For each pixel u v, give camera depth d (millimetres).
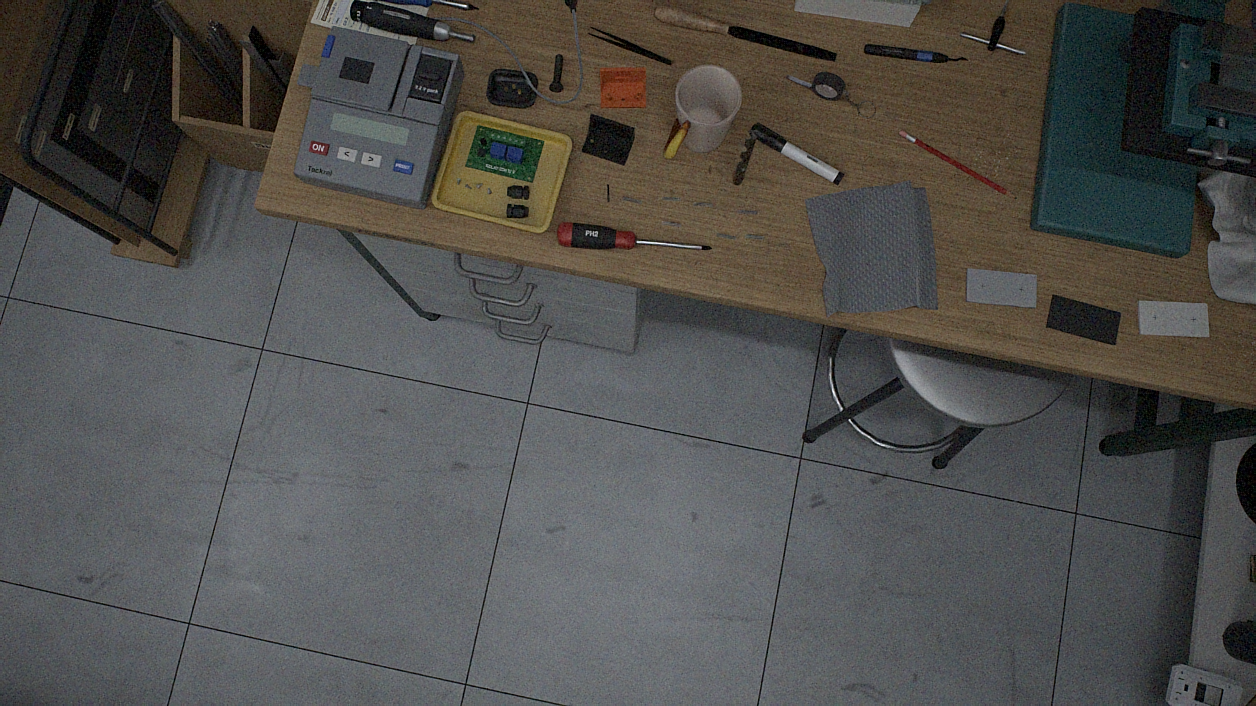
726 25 1251
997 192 1227
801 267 1210
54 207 1816
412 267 1540
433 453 2021
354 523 1996
